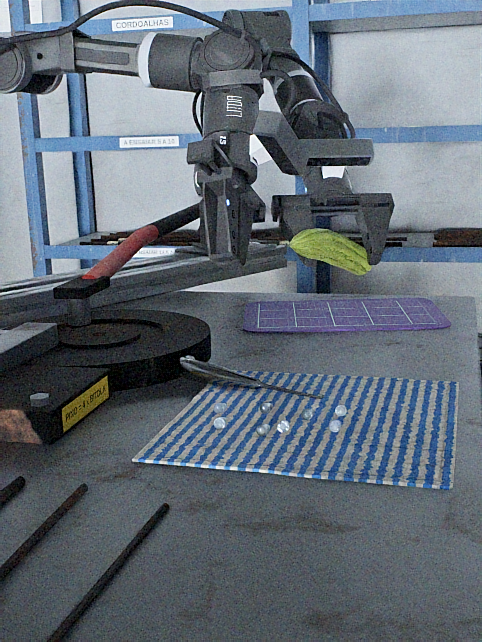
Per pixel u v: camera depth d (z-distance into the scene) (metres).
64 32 0.895
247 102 0.851
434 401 0.790
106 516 0.586
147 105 3.127
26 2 2.710
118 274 1.305
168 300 1.291
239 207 0.841
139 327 1.021
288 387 0.843
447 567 0.505
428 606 0.466
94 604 0.479
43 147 2.784
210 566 0.515
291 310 1.181
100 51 0.903
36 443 0.724
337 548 0.532
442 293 3.018
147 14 3.047
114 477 0.650
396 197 2.979
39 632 0.454
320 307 1.193
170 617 0.464
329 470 0.643
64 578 0.507
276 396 0.816
